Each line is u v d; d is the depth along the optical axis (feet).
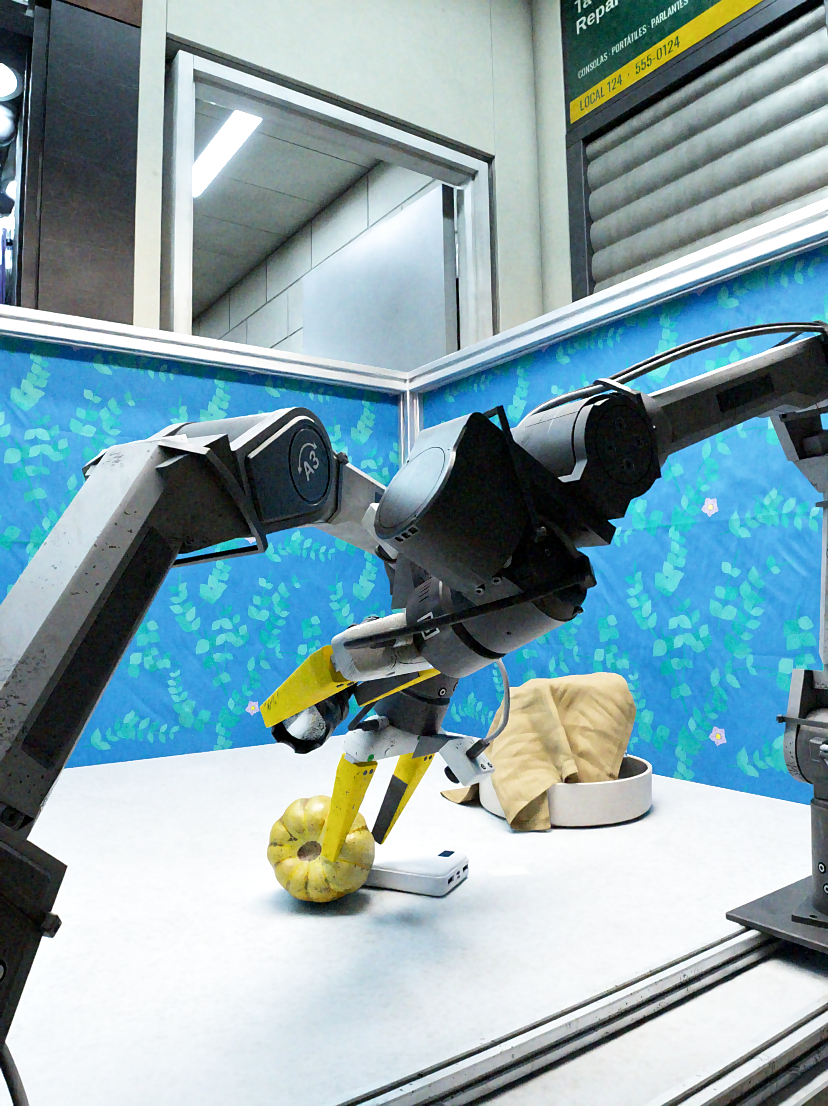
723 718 3.546
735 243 3.386
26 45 4.955
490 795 3.174
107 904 2.284
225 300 11.945
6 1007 0.779
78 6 4.654
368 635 1.321
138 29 4.864
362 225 8.651
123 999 1.723
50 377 4.259
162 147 4.924
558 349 4.449
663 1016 1.617
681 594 3.748
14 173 6.008
